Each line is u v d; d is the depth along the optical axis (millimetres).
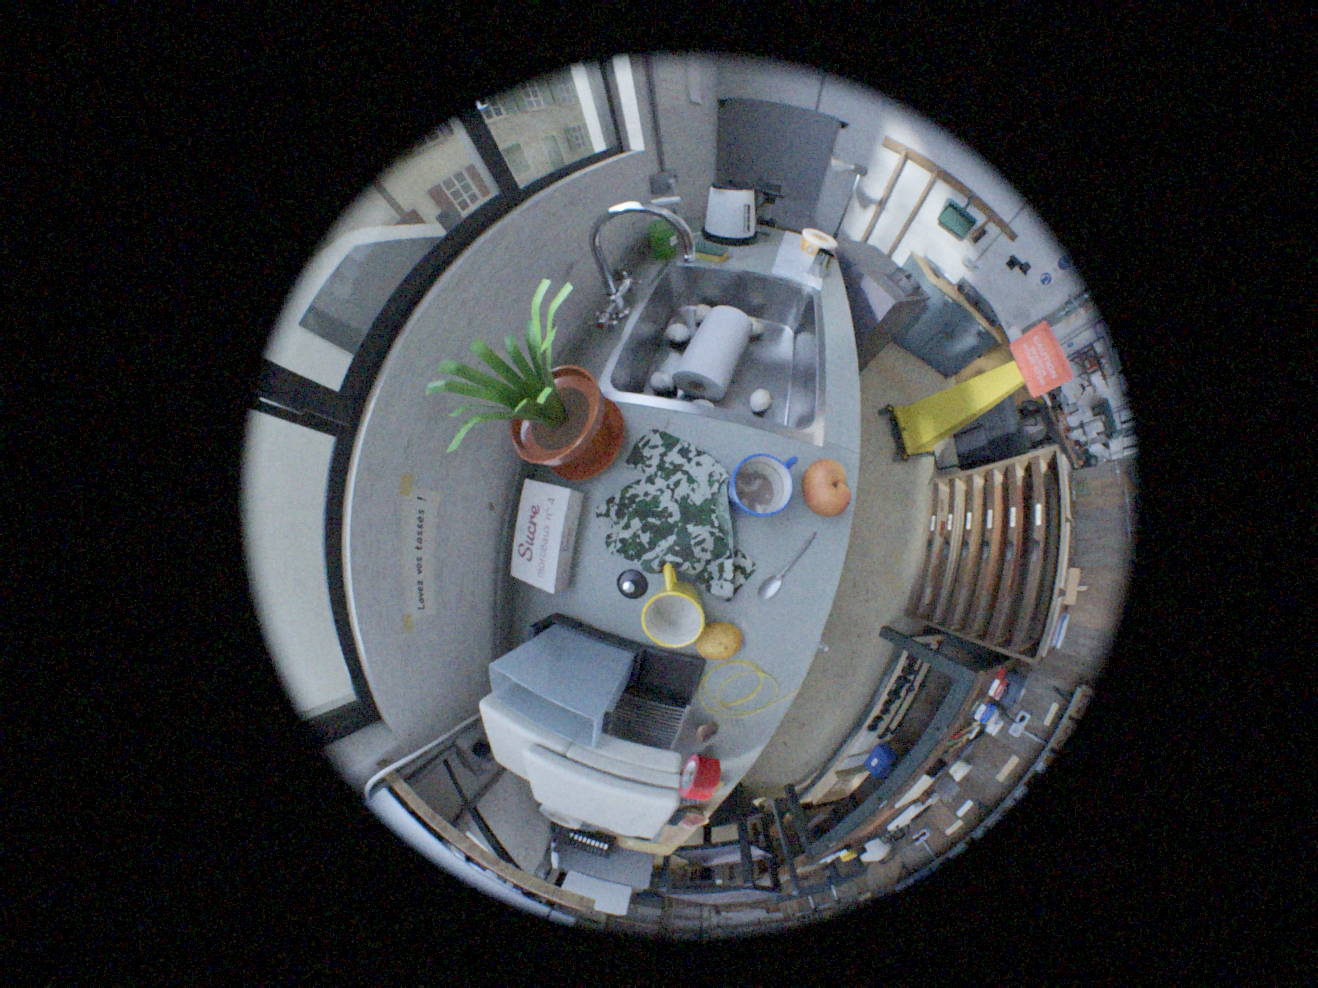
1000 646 340
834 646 1202
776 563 413
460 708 223
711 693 388
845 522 414
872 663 1161
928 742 360
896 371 1376
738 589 409
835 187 510
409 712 103
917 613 1031
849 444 430
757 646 397
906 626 1175
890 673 934
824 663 1191
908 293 522
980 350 793
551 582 370
